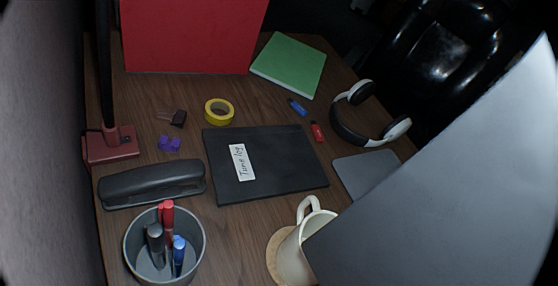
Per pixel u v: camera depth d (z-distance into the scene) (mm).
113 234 325
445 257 106
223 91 552
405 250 125
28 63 198
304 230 373
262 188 424
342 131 560
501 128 81
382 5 4048
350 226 157
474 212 94
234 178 419
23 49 186
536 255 73
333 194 476
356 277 160
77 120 413
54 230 198
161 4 415
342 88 704
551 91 65
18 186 146
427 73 1130
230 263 350
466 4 928
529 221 76
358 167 533
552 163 68
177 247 210
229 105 505
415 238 119
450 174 100
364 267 152
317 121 588
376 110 691
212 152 436
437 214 108
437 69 1103
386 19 3342
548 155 69
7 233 116
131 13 410
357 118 642
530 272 75
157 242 223
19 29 175
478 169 90
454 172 99
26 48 194
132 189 321
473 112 89
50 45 285
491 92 82
